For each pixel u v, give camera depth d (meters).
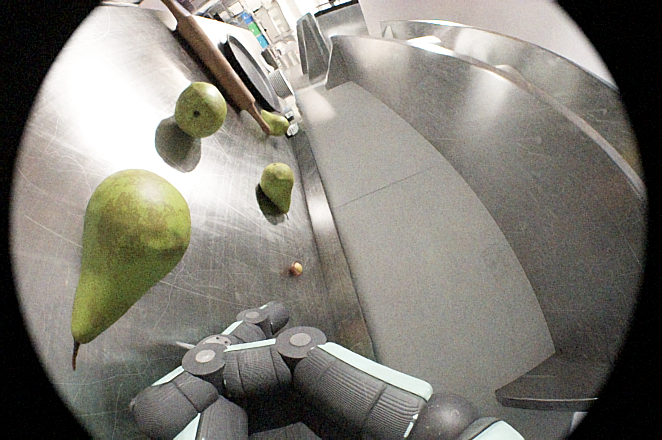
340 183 0.524
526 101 0.123
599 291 0.071
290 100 0.978
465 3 0.527
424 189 0.413
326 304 0.340
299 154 0.637
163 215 0.060
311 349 0.060
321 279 0.374
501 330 0.220
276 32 3.076
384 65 0.438
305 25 0.686
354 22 0.677
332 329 0.311
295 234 0.343
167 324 0.078
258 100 0.442
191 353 0.051
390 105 0.588
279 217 0.306
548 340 0.158
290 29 2.953
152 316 0.071
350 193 0.491
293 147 0.641
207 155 0.176
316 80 1.025
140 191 0.052
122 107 0.073
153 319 0.070
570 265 0.125
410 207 0.409
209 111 0.130
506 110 0.165
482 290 0.270
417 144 0.482
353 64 0.670
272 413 0.052
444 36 0.380
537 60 0.159
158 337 0.068
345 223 0.458
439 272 0.322
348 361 0.053
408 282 0.340
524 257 0.234
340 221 0.466
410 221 0.394
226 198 0.188
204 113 0.128
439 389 0.219
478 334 0.238
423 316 0.299
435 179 0.412
